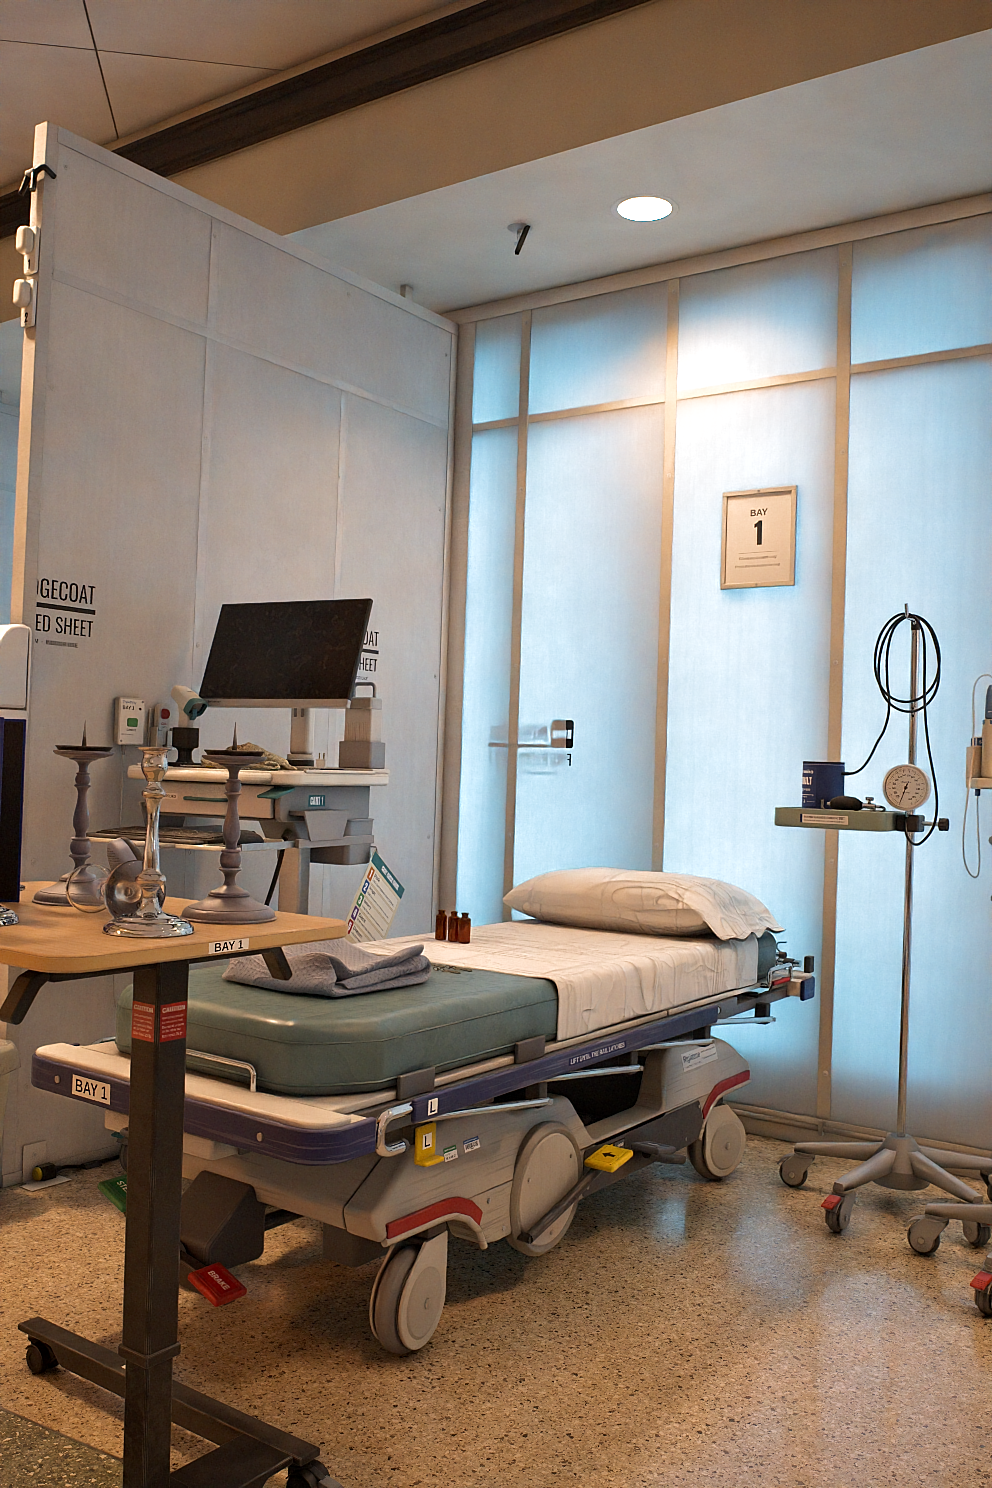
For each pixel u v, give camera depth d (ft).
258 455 12.675
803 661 12.657
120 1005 7.948
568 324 14.430
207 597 12.151
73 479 10.886
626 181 11.819
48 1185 10.472
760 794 12.873
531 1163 8.575
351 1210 7.436
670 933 11.199
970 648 11.716
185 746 11.322
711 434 13.336
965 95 10.058
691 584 13.409
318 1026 7.144
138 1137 5.579
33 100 14.073
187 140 14.024
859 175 11.511
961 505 11.809
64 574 10.829
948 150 10.970
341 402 13.651
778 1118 12.575
